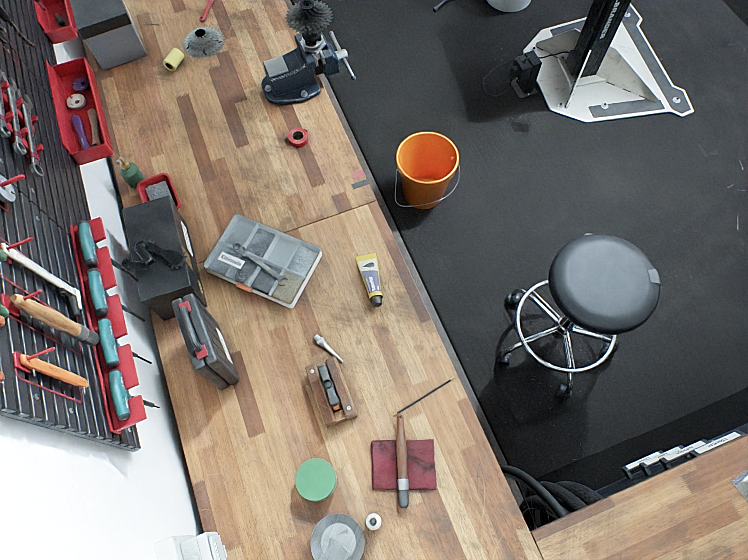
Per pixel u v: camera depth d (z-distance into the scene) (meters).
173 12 1.924
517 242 2.480
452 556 1.242
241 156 1.680
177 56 1.797
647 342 2.287
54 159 1.178
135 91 1.789
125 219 1.429
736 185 2.572
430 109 2.782
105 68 1.820
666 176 2.599
